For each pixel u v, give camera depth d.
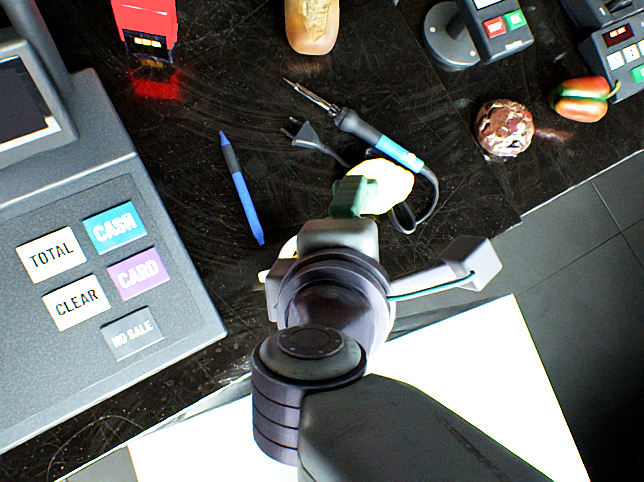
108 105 0.517
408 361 0.708
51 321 0.487
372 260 0.304
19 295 0.480
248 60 0.643
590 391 1.646
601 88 0.847
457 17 0.843
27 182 0.483
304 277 0.289
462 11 0.789
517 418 0.725
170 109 0.607
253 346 0.569
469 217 0.664
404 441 0.174
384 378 0.208
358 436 0.175
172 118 0.605
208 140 0.609
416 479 0.158
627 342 1.717
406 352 0.710
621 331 1.721
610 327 1.715
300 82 0.653
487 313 0.750
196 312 0.529
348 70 0.672
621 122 0.936
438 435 0.177
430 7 0.897
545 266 1.711
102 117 0.512
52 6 0.603
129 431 0.523
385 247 0.629
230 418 0.641
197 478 0.618
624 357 1.702
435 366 0.715
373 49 0.688
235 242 0.590
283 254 0.541
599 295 1.733
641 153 1.907
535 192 0.861
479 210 0.670
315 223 0.324
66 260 0.490
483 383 0.725
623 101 0.948
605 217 1.809
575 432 1.604
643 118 0.949
